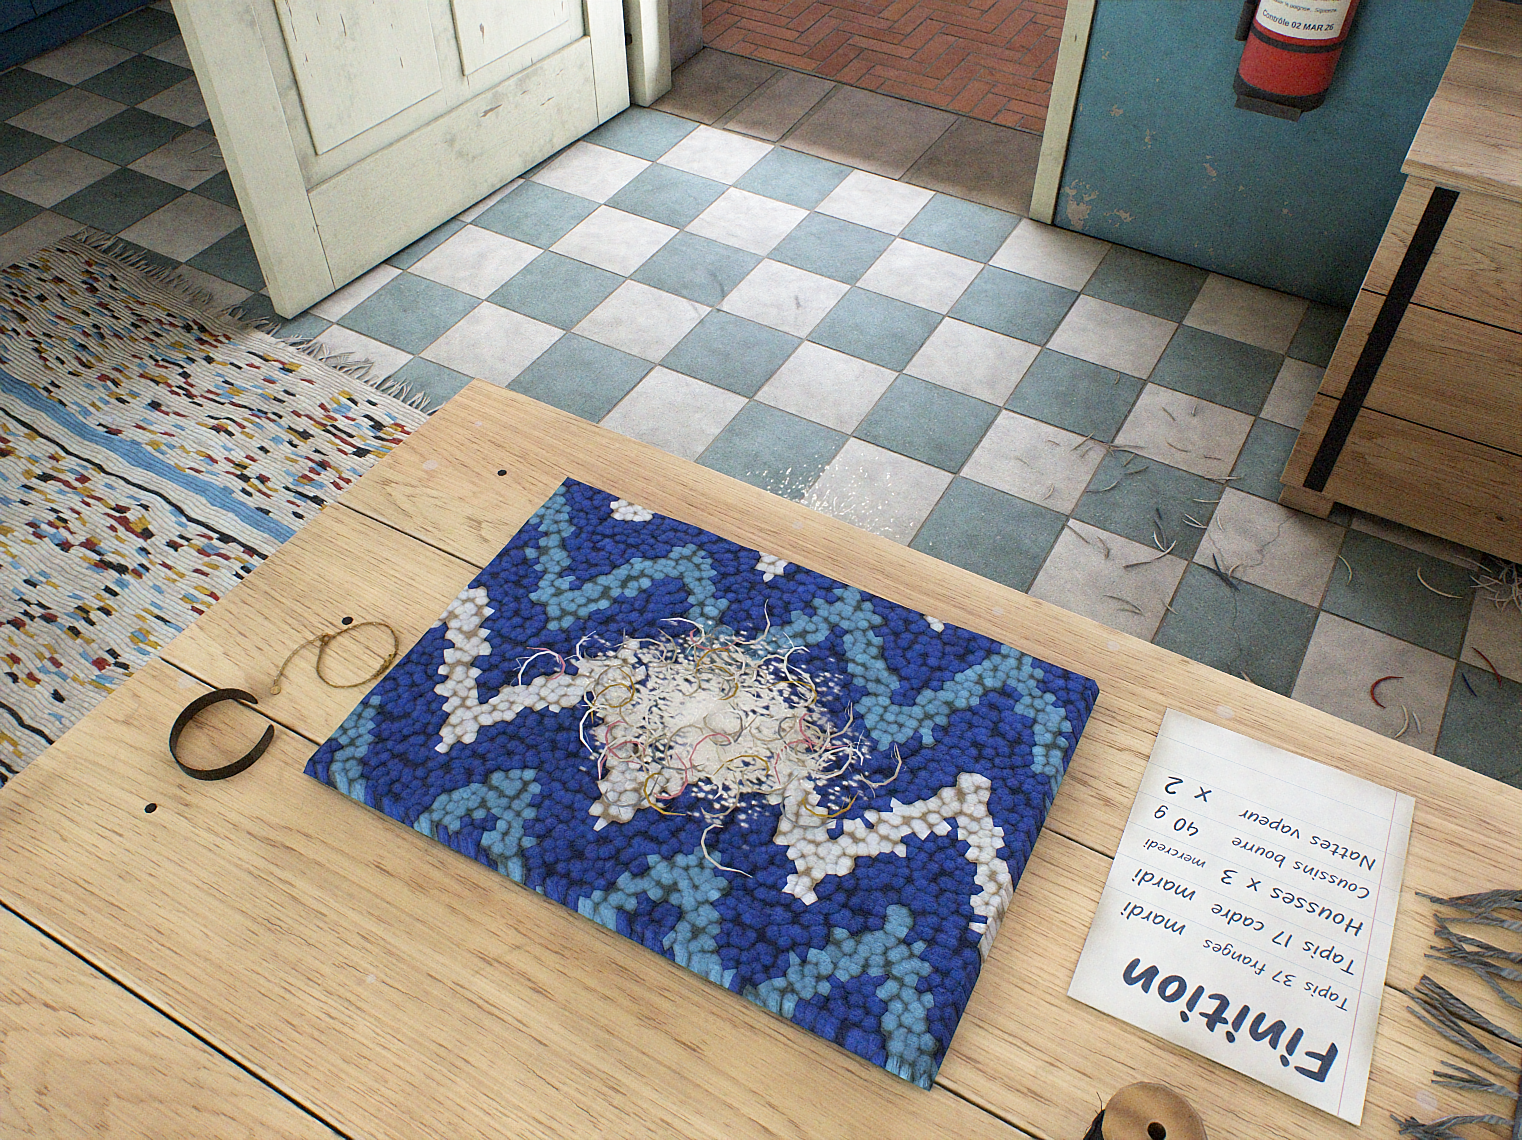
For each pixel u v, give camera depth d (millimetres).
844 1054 638
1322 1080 629
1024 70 3111
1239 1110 621
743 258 2543
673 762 734
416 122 2439
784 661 782
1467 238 1639
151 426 2168
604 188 2723
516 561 843
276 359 2298
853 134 2888
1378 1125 616
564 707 759
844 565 869
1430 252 1672
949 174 2771
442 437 958
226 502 2042
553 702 762
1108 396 2251
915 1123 615
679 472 933
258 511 2028
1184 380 2283
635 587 826
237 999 656
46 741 1722
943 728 752
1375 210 2286
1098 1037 645
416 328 2377
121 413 2191
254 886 700
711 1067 633
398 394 2243
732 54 3168
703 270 2514
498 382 2268
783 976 645
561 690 768
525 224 2624
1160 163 2431
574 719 754
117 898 695
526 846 695
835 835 701
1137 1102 539
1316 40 1999
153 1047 639
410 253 2547
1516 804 741
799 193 2714
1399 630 1881
